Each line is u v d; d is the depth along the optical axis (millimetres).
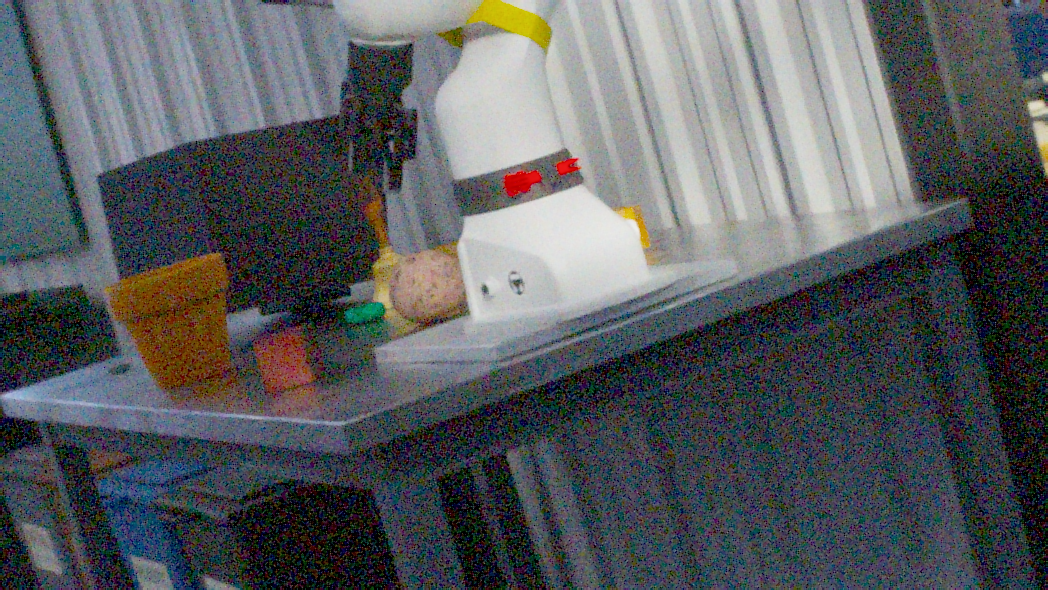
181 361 2543
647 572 3165
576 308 2042
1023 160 2255
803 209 2511
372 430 1937
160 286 2511
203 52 4108
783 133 2500
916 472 2504
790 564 2783
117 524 3979
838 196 2479
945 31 2215
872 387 2519
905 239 2187
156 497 3697
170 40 4260
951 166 2250
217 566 3509
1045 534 2290
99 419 2640
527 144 2125
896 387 2490
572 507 3268
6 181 5523
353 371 2247
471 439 2013
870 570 2636
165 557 3778
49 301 5054
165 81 4348
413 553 1979
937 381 2265
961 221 2218
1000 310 2249
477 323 2133
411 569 1984
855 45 2366
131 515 3873
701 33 2624
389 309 2739
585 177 2961
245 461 2328
